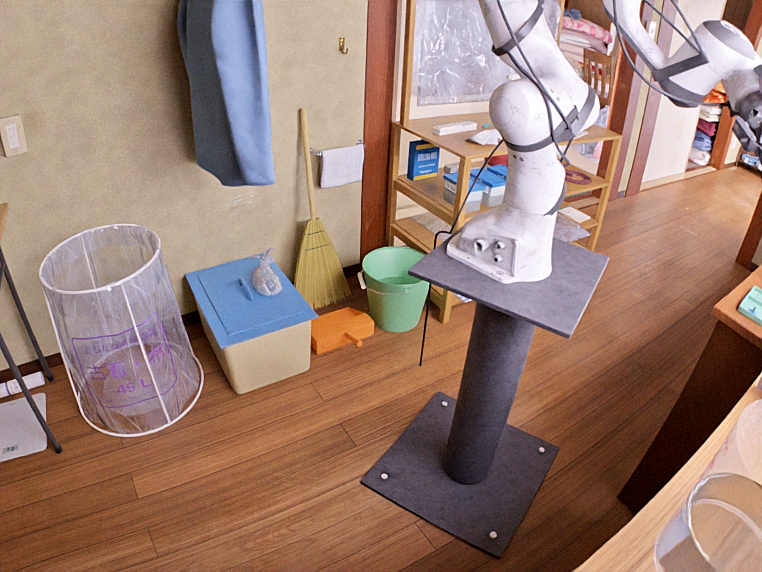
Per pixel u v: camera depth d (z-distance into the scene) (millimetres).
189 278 1771
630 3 726
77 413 1501
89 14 1177
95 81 1295
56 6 1112
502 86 781
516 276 967
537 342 1936
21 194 1324
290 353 1666
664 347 1919
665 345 1930
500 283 965
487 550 1191
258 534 1221
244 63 1035
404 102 1823
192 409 1577
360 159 1897
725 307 923
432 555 1194
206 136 1377
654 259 2548
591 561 321
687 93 731
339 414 1602
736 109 668
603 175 3105
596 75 4356
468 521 1269
